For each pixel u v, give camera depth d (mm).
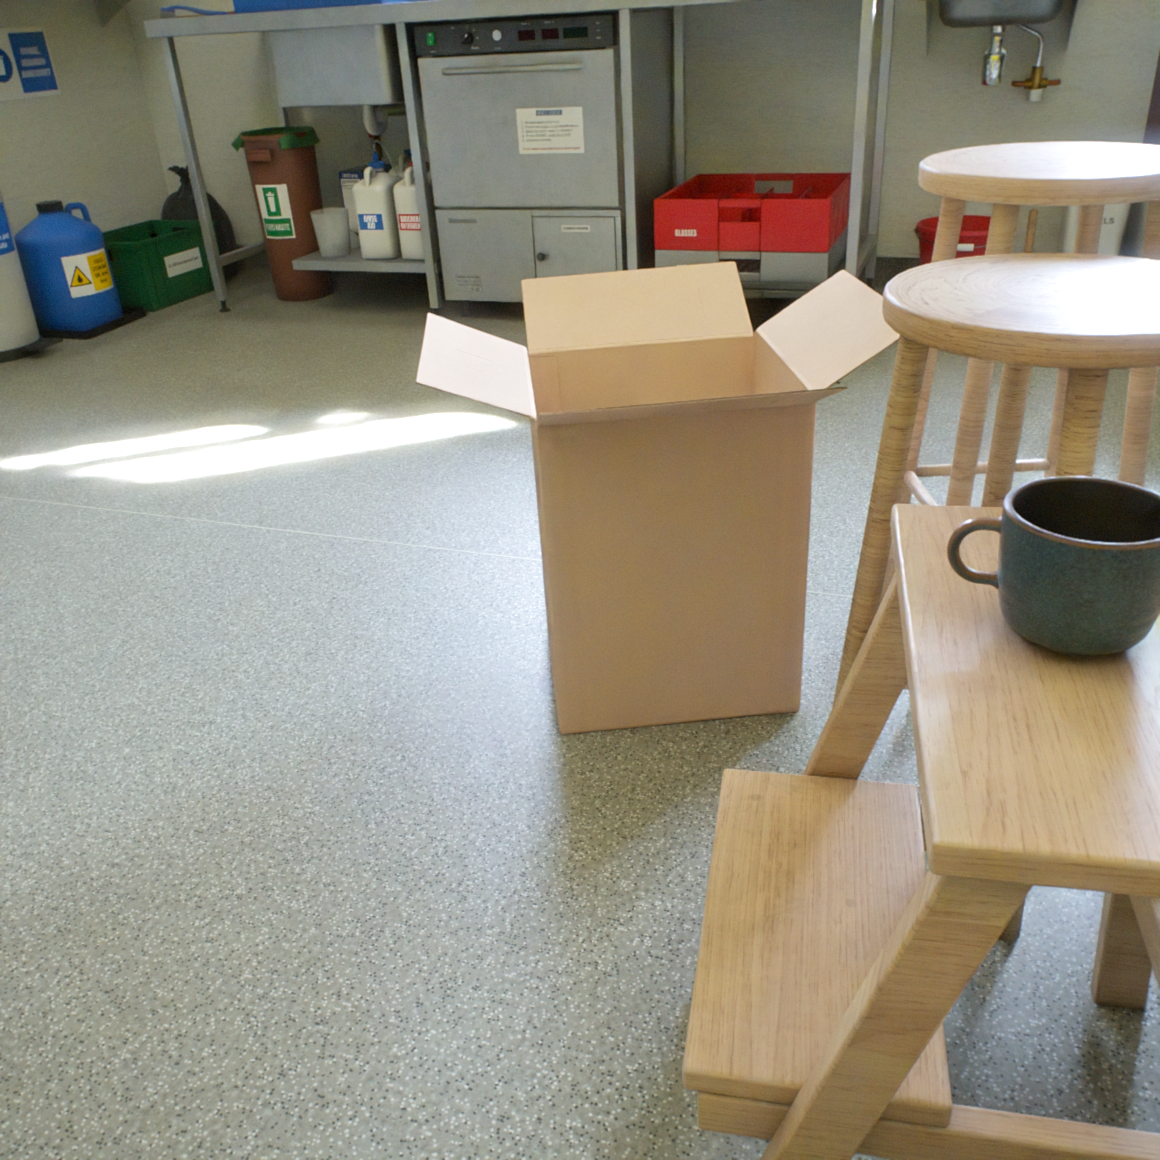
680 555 1317
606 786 1333
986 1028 995
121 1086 991
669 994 1049
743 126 3403
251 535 2051
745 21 3261
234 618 1766
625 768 1363
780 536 1317
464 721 1473
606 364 1501
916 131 3242
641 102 3133
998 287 965
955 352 883
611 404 1529
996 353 857
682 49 3298
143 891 1215
